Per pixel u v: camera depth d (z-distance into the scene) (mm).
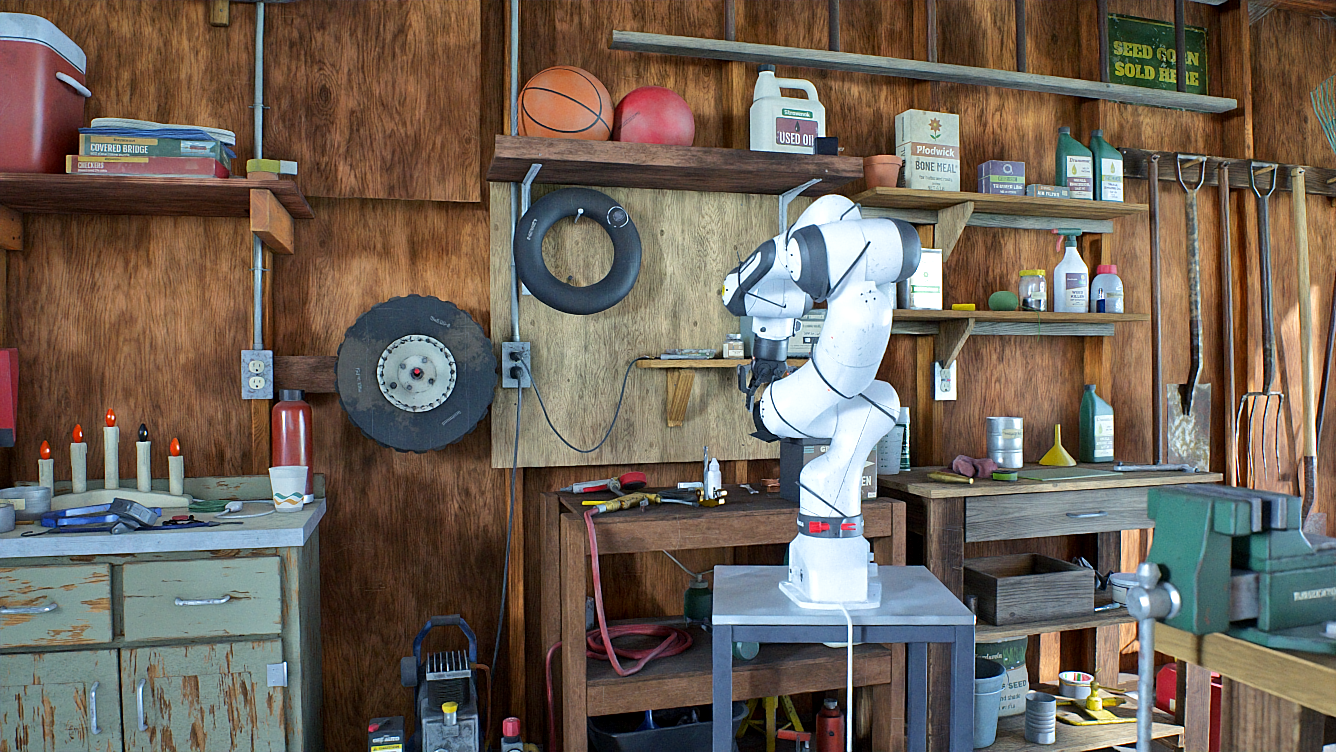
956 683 1475
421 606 2339
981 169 2578
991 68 2783
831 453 1656
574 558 1866
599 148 2069
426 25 2234
